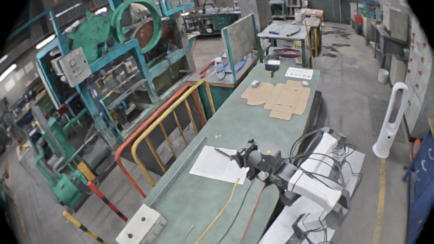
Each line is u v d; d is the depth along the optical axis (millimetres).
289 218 955
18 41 1460
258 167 755
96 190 1342
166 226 1012
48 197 2428
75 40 2324
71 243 1780
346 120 2488
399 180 1571
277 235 901
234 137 1435
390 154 1864
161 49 3715
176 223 1019
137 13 9327
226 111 1678
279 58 2308
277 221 960
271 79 1933
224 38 1723
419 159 1223
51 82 3225
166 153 1832
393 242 1120
